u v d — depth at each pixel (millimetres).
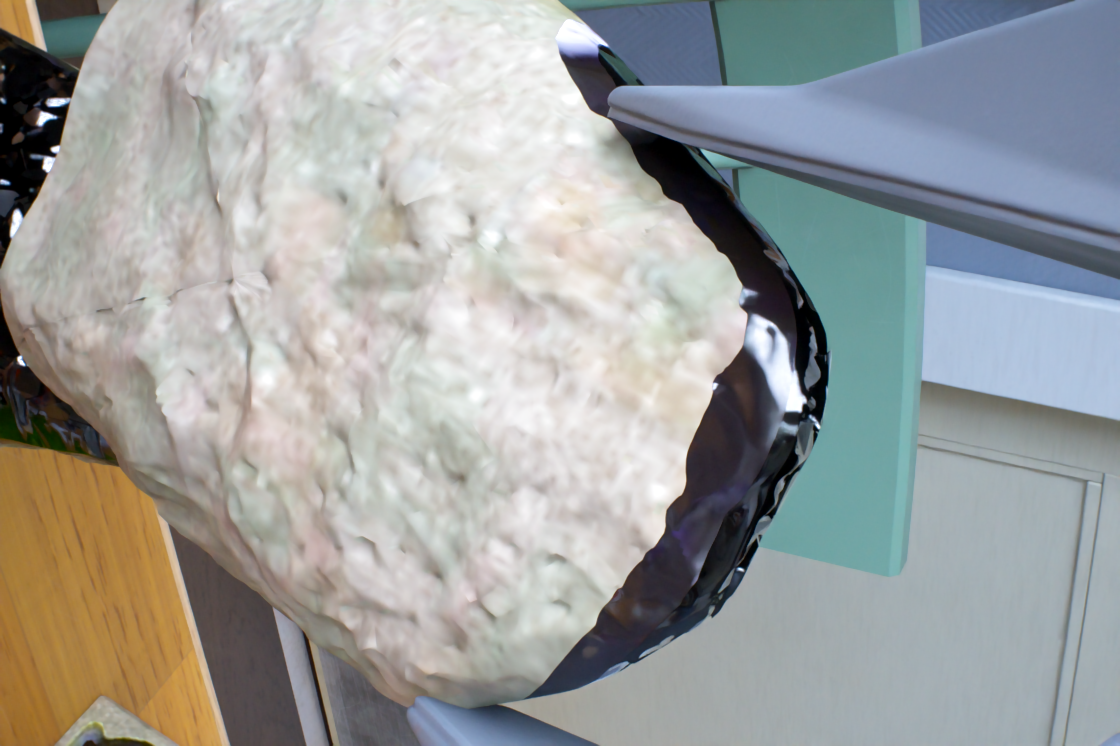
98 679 459
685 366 163
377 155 190
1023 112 130
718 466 161
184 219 208
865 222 715
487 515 173
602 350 169
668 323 166
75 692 451
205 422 202
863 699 1781
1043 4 1196
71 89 314
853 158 145
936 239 1340
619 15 1349
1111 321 1296
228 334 200
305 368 192
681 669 1872
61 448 281
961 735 1751
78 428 278
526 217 174
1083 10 127
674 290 165
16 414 280
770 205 730
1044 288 1315
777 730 1862
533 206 174
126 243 215
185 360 204
